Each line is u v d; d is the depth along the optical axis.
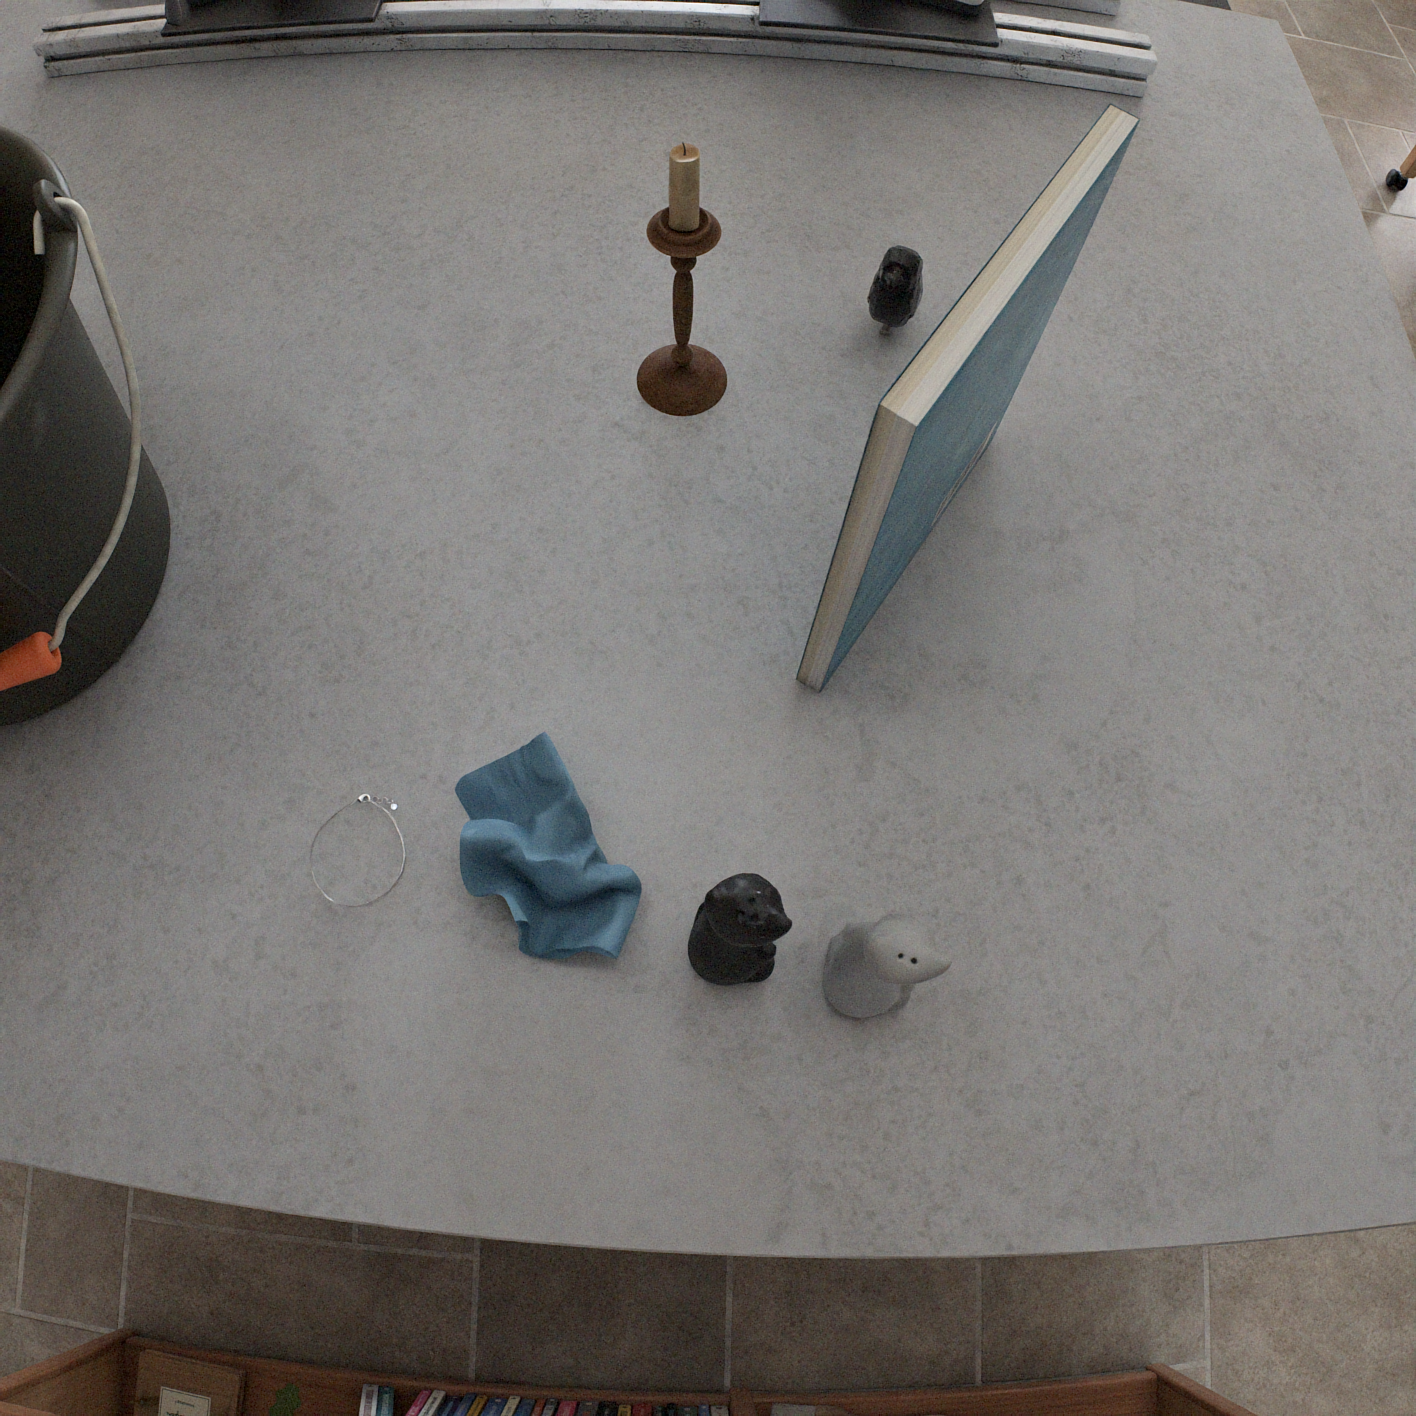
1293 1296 1.188
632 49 0.792
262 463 0.635
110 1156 0.476
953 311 0.359
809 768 0.565
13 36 0.827
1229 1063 0.504
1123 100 0.789
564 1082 0.500
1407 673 0.592
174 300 0.688
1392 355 0.692
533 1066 0.503
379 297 0.687
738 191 0.729
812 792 0.560
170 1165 0.476
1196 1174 0.482
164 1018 0.505
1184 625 0.601
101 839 0.541
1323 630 0.602
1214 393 0.670
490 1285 1.202
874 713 0.577
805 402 0.656
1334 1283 1.192
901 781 0.563
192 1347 1.119
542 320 0.679
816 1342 1.181
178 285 0.693
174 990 0.511
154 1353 1.093
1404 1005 0.514
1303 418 0.665
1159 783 0.563
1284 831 0.553
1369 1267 1.198
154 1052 0.498
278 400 0.653
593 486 0.630
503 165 0.738
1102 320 0.691
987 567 0.613
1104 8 0.832
